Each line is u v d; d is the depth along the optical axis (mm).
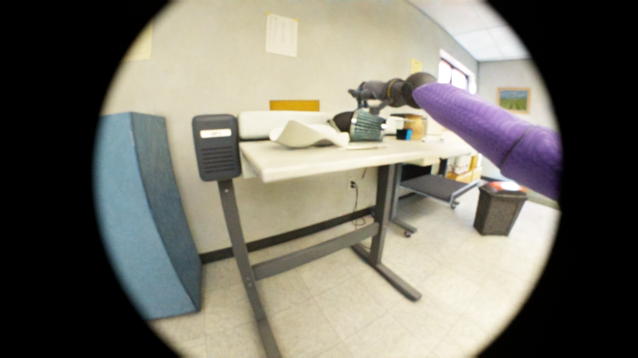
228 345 607
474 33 1792
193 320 691
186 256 833
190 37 759
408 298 887
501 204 1262
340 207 1657
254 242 1285
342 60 1290
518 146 139
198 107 897
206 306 792
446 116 225
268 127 468
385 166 941
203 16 753
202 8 732
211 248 1122
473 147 204
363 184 1742
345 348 641
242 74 973
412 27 1590
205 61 845
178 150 893
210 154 404
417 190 1492
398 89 303
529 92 2058
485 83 2706
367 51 1385
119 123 427
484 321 646
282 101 844
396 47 1540
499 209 1280
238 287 957
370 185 1799
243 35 905
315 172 184
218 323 708
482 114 179
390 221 1595
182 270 718
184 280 702
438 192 1432
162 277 607
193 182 978
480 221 1423
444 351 559
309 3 1034
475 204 2045
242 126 434
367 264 1184
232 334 666
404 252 1287
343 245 922
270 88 1083
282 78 1104
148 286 573
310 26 1092
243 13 859
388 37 1461
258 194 1220
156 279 592
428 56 1830
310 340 679
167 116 818
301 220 1465
